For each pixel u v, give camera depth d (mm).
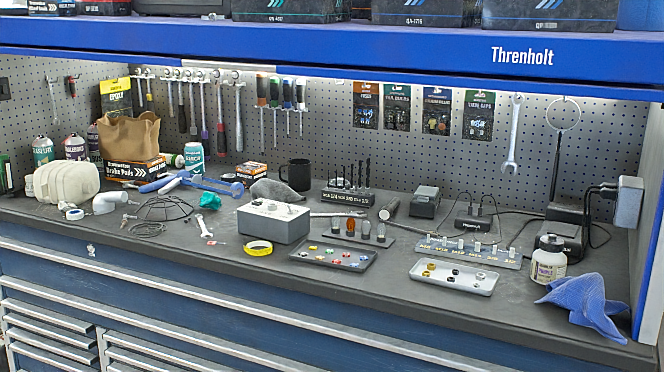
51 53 1575
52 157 1937
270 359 1491
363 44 1188
